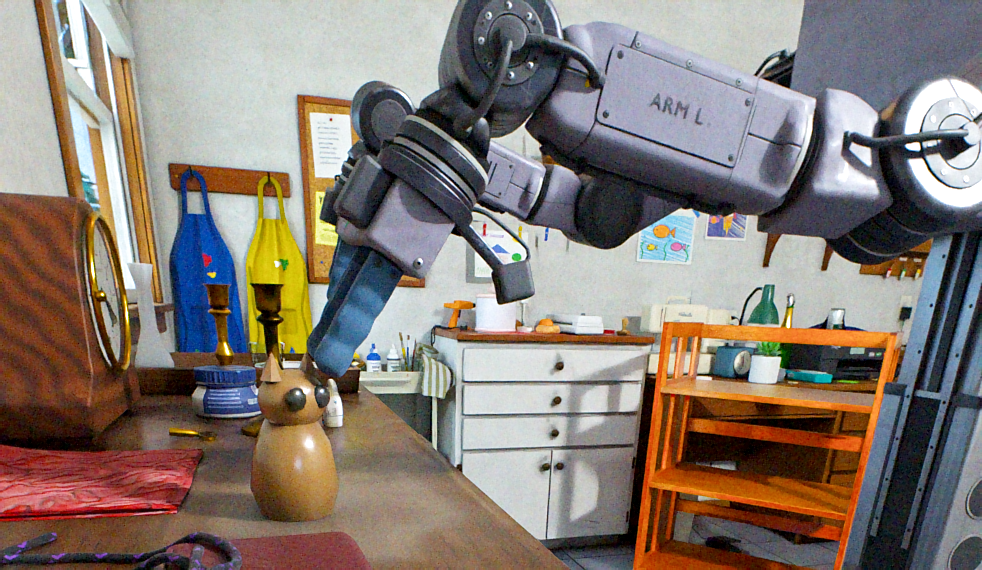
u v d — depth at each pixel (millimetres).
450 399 2605
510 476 2689
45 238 665
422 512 510
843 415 2836
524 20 382
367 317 444
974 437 866
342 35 2346
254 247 2464
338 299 494
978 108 454
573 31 395
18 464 589
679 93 416
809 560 2941
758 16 2733
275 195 2445
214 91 2297
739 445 3379
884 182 453
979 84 471
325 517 491
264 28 2275
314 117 2398
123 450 674
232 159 2381
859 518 1053
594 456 2769
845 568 1087
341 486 572
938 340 907
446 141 439
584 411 2683
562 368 2561
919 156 444
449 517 500
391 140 416
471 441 2587
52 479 549
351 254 852
